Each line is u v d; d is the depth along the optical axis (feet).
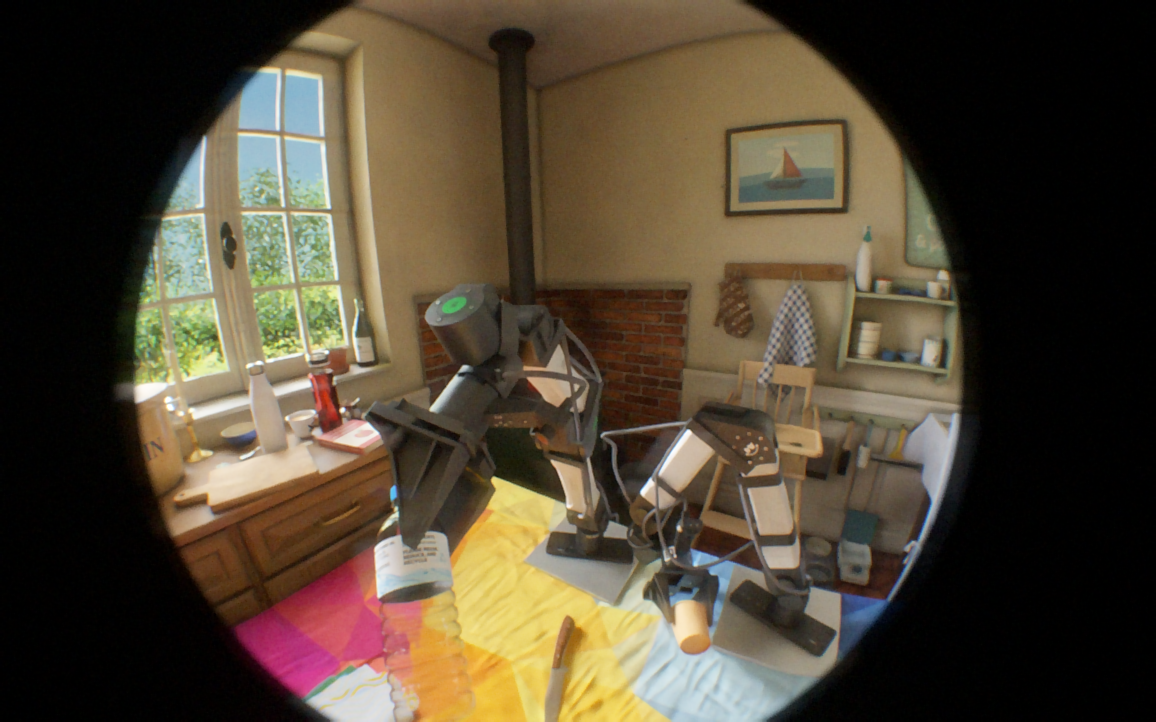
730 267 5.538
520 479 5.925
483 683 1.733
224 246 3.387
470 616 2.158
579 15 4.401
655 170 5.879
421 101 4.759
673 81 5.323
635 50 5.314
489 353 1.113
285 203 4.023
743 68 4.702
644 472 7.066
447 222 5.475
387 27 4.082
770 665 1.666
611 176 6.339
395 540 0.829
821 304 4.963
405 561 0.797
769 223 5.113
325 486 2.863
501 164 6.236
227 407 3.372
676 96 5.367
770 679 1.601
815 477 5.318
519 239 5.628
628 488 6.570
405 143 4.685
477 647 1.947
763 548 1.852
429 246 5.270
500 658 1.880
